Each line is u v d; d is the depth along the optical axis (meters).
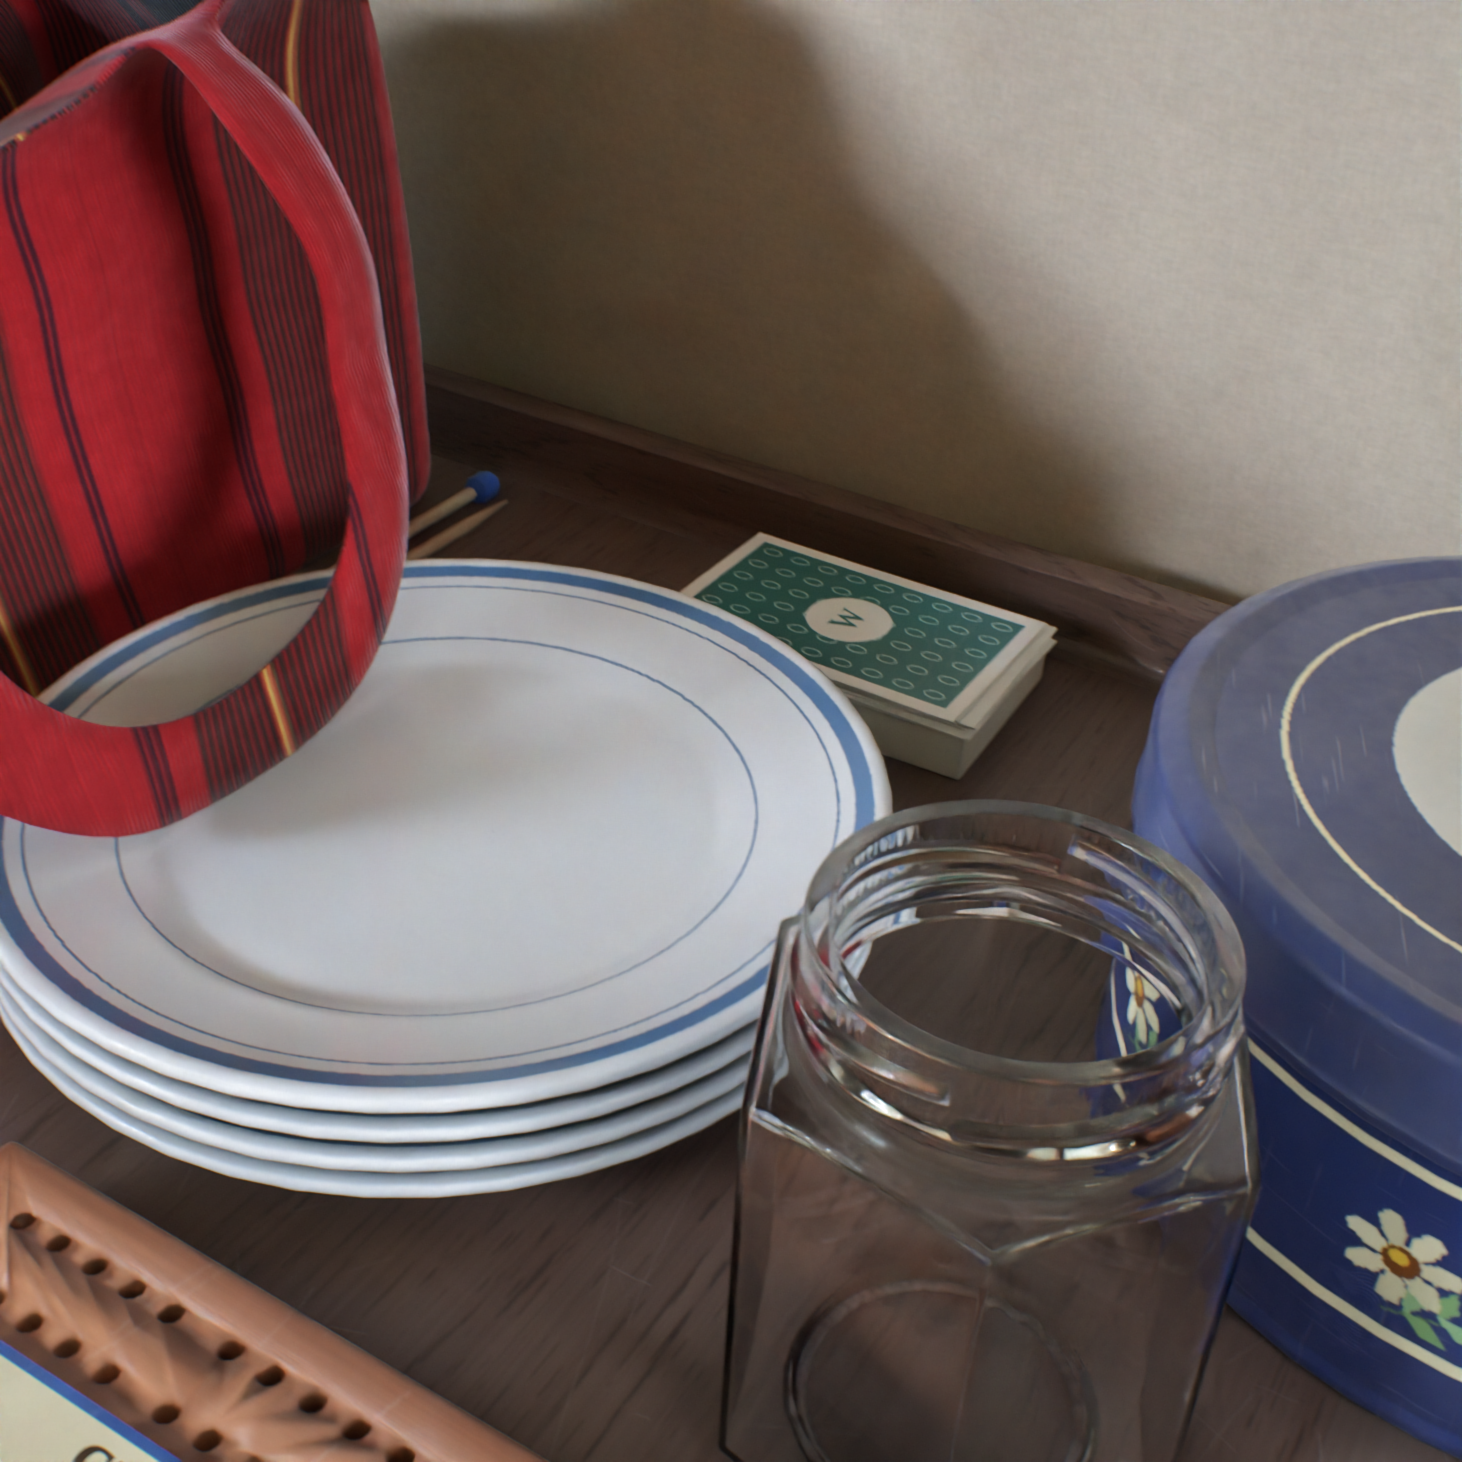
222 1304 0.292
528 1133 0.319
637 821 0.389
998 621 0.483
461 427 0.591
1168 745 0.327
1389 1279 0.291
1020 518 0.547
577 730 0.417
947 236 0.517
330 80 0.478
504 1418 0.299
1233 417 0.497
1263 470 0.500
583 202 0.578
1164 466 0.515
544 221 0.590
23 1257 0.298
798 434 0.576
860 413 0.560
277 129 0.402
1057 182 0.493
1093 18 0.468
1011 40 0.482
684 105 0.543
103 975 0.331
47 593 0.458
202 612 0.435
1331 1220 0.295
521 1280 0.322
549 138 0.574
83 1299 0.292
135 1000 0.326
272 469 0.508
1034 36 0.478
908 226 0.522
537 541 0.548
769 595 0.490
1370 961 0.279
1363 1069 0.276
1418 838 0.307
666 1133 0.329
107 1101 0.324
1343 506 0.492
